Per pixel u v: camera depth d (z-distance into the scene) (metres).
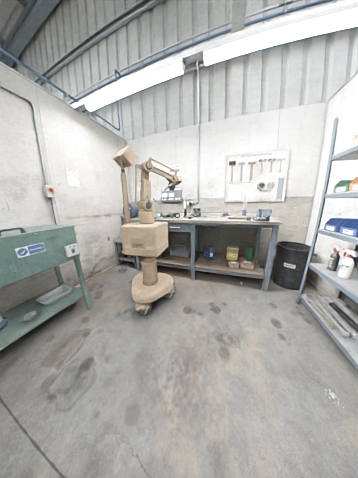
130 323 1.144
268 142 1.665
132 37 1.925
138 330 1.074
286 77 1.470
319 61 1.308
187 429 0.538
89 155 1.718
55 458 0.443
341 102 1.170
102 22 2.012
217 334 1.020
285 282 1.525
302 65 1.376
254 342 0.934
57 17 2.266
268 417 0.555
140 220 1.198
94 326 1.106
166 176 1.296
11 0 2.118
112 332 1.053
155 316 1.222
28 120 1.088
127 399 0.646
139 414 0.589
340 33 1.173
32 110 1.104
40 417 0.556
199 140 1.956
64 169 1.439
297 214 1.748
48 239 0.931
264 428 0.522
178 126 2.059
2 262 0.703
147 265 1.250
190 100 1.902
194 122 1.982
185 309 1.302
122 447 0.485
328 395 0.600
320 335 0.932
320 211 1.049
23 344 0.914
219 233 2.200
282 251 1.514
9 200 1.032
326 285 1.350
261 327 1.053
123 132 2.438
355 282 0.830
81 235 1.701
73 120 1.467
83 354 0.872
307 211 1.697
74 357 0.849
